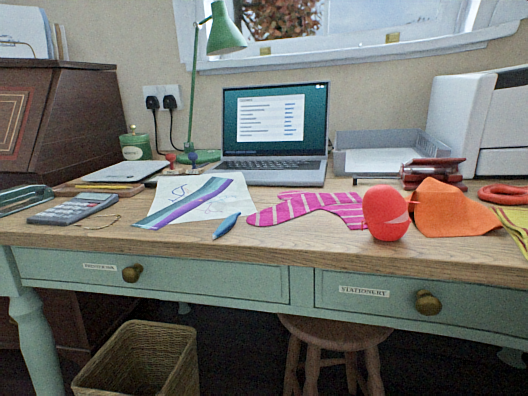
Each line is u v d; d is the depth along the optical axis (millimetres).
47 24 1130
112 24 1253
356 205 635
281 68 1155
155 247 555
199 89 1253
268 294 576
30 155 978
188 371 997
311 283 549
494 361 1227
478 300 486
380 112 1126
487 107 692
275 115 985
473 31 977
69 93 1075
